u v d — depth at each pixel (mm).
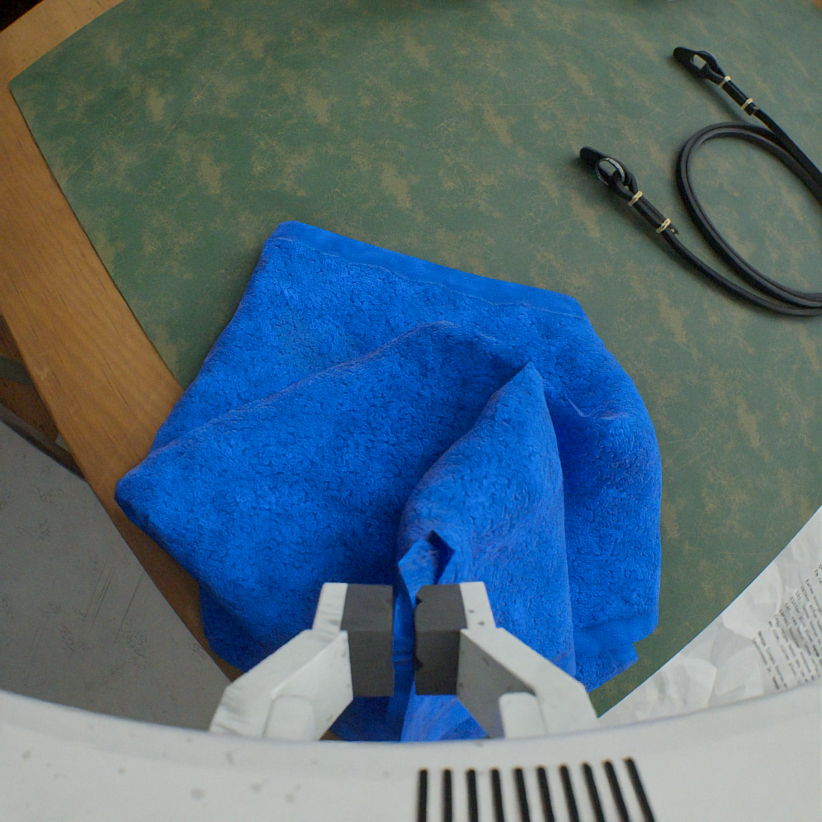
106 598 313
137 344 183
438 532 106
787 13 234
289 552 141
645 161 205
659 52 217
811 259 204
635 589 160
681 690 173
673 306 195
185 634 313
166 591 171
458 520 114
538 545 136
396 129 200
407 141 199
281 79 202
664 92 212
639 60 214
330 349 173
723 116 213
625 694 172
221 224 191
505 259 194
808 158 201
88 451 177
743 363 193
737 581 180
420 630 82
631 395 159
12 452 323
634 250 197
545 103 206
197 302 186
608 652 161
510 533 125
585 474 154
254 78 201
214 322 185
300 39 206
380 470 152
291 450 147
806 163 203
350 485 150
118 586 315
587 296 193
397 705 91
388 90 203
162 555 173
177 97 199
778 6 235
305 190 194
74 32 205
